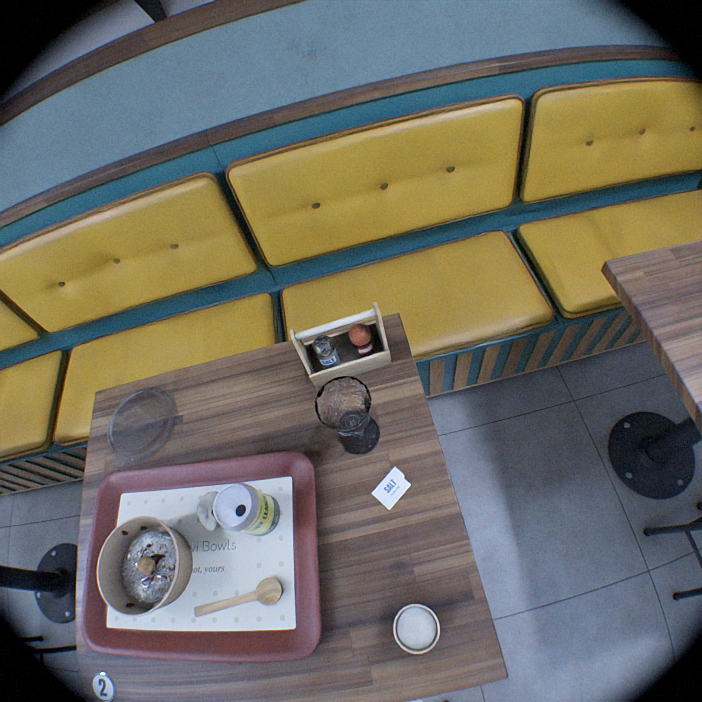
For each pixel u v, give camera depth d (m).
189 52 0.742
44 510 1.463
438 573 0.535
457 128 0.906
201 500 0.605
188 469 0.651
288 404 0.705
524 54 0.856
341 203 1.022
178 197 0.921
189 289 1.157
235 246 1.067
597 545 1.120
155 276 1.096
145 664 0.522
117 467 0.696
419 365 1.141
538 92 0.881
